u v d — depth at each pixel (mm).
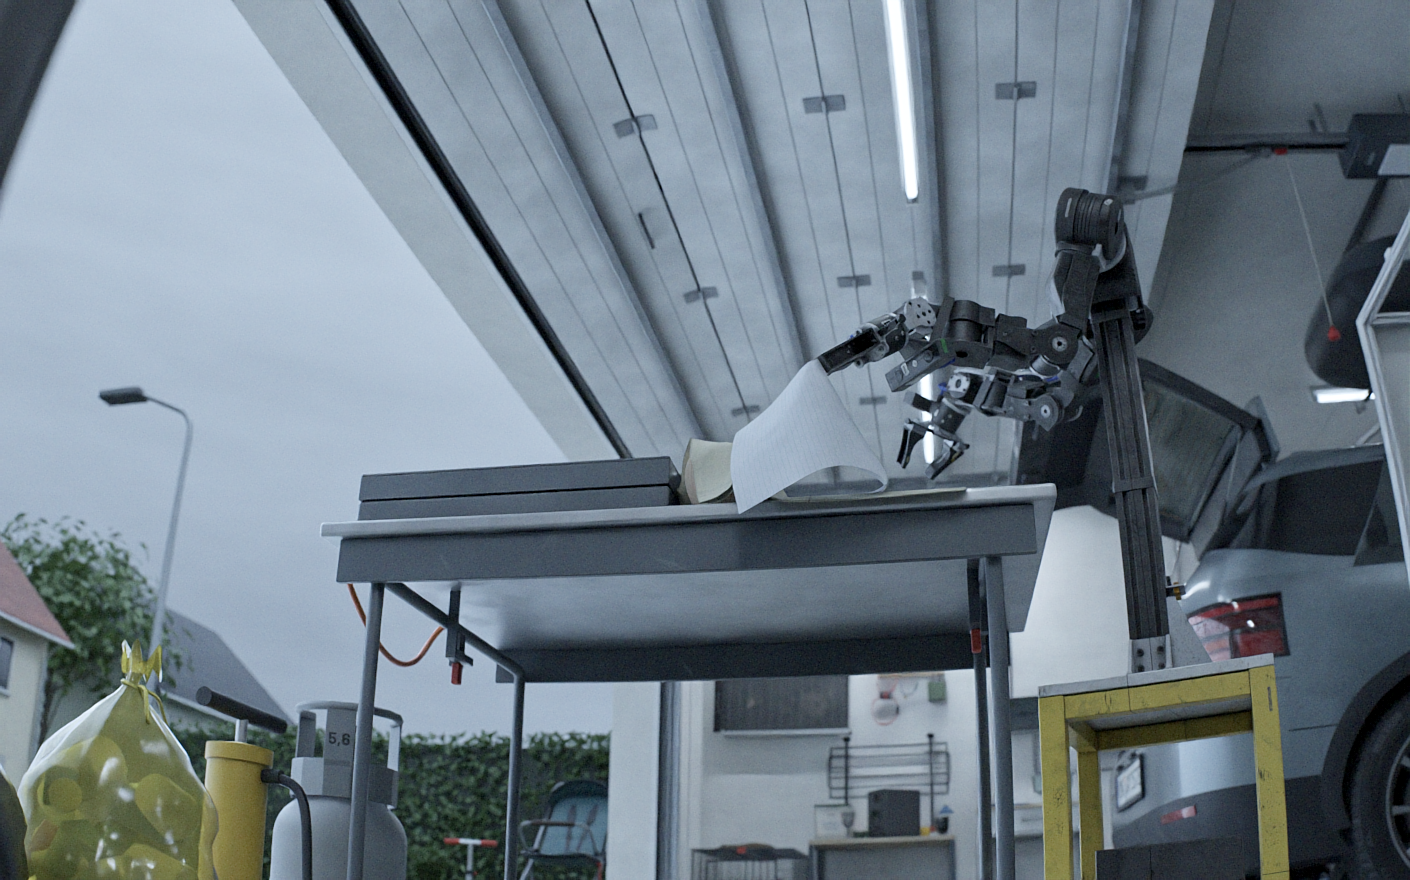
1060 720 1460
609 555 1539
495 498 1669
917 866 6274
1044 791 1434
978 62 3167
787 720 6712
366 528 1611
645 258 4096
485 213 3640
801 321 4564
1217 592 3019
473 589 1837
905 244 4048
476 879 7301
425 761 7689
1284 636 2853
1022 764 6384
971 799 6366
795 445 1471
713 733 6821
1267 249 4438
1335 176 3944
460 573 1570
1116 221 1706
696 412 5191
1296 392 5624
